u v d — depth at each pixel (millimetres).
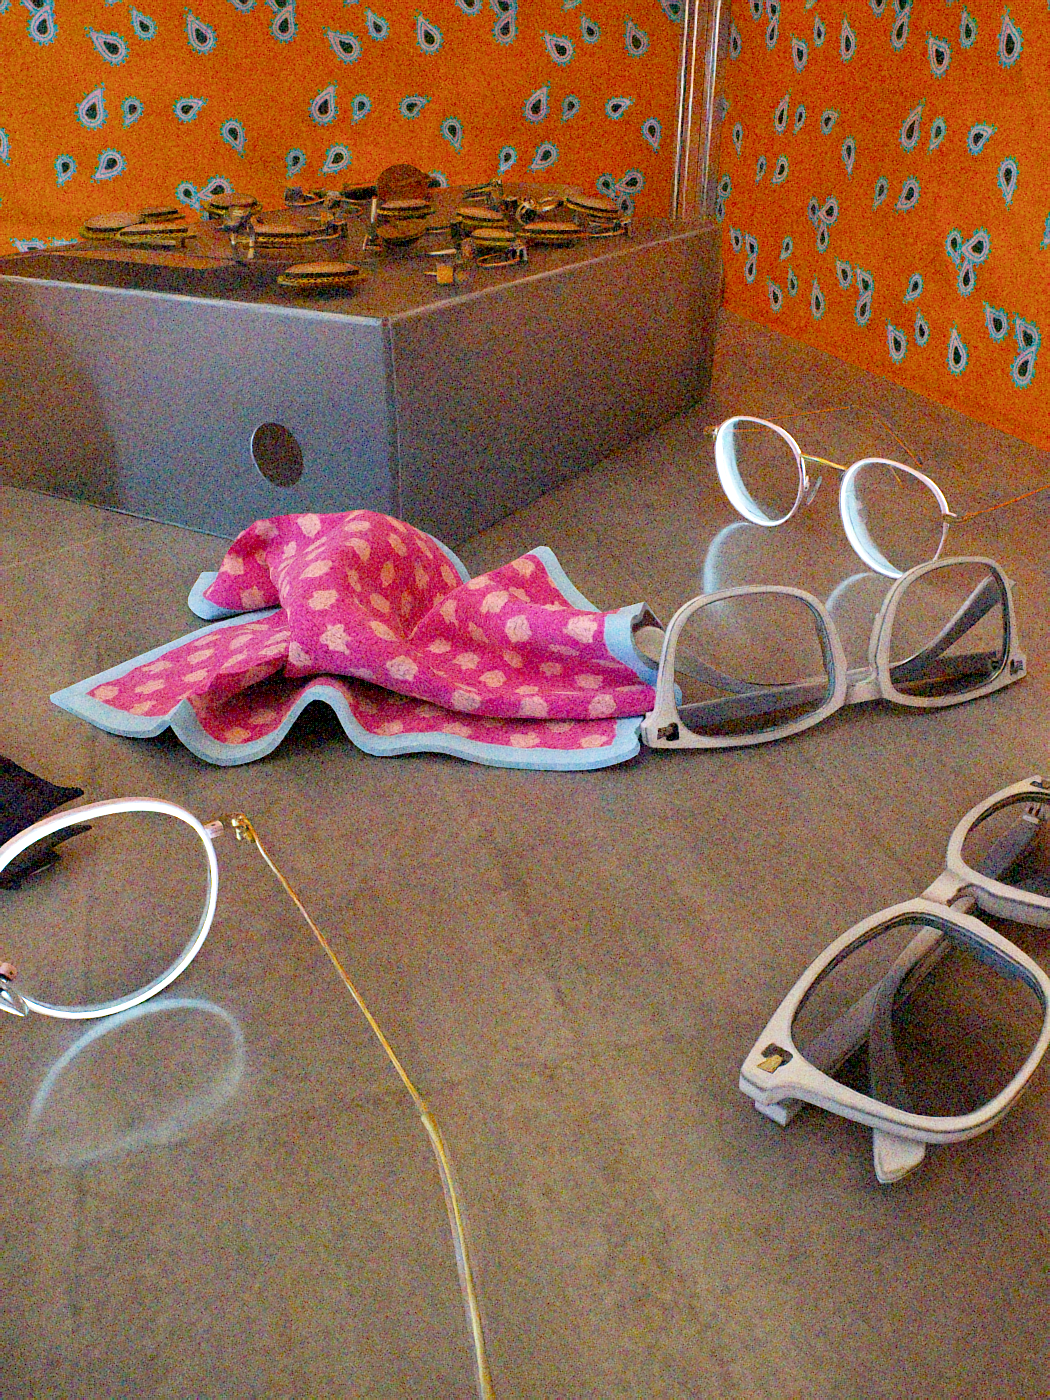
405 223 546
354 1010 250
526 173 917
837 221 780
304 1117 224
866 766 339
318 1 816
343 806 317
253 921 275
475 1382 178
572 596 391
